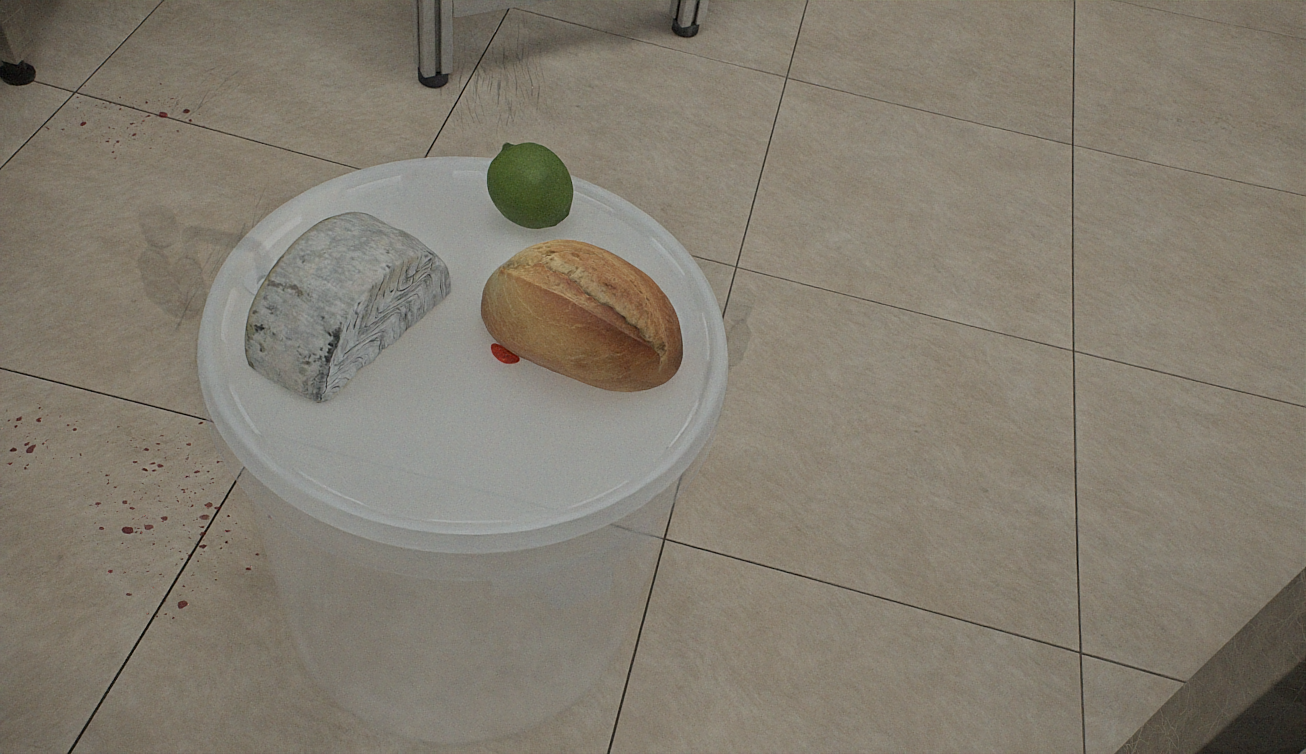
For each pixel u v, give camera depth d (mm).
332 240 812
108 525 1149
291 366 803
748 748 1090
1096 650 1210
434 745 1052
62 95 1529
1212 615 1258
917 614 1207
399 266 813
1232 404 1462
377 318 823
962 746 1122
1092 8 2019
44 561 1118
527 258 841
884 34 1893
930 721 1133
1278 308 1587
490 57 1713
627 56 1762
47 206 1404
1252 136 1835
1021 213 1649
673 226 1536
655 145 1637
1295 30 2047
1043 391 1434
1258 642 596
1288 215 1719
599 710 1093
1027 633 1211
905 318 1484
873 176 1659
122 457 1199
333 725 1052
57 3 1643
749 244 1534
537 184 921
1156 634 1233
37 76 1544
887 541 1260
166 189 1449
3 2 1448
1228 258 1641
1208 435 1423
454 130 1598
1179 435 1417
